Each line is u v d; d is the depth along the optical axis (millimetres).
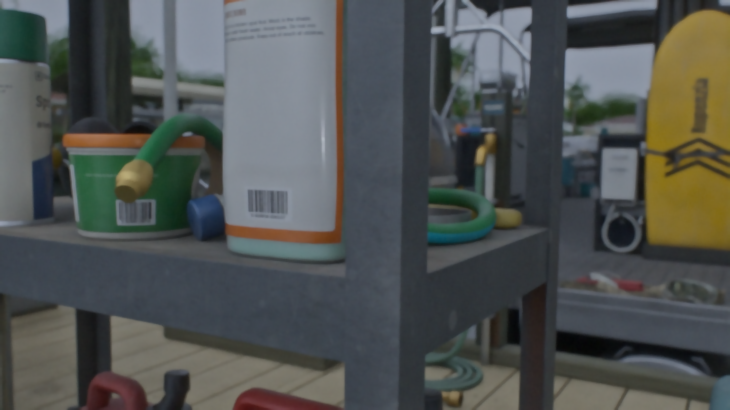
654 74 3501
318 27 426
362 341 387
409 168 375
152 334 2042
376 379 384
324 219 437
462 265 456
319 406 641
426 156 393
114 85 3424
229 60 460
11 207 625
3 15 611
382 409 383
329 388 1601
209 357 1826
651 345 2585
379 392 384
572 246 3996
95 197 535
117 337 2006
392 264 374
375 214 377
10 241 558
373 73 371
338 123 434
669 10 4580
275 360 1801
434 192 702
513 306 2643
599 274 3105
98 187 532
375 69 371
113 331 2070
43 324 2142
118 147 525
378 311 380
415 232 386
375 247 378
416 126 380
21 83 621
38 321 2177
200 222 527
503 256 531
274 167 444
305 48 429
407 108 369
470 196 652
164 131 507
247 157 455
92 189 534
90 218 540
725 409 515
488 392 1586
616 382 1632
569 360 1691
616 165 3621
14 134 621
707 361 2456
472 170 4492
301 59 430
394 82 365
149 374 1685
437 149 2372
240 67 453
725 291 2758
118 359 1800
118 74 3433
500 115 1734
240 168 459
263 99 445
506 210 649
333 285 397
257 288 427
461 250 508
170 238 557
